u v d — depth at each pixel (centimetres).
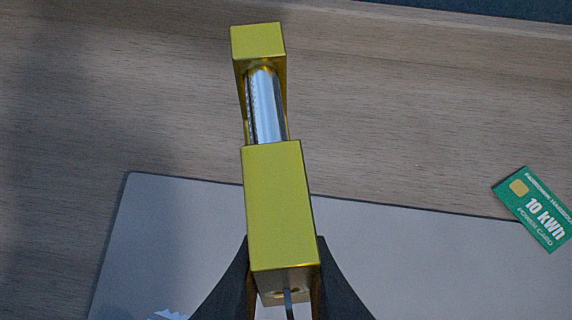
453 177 48.0
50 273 45.1
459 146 49.3
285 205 11.3
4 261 45.7
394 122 50.5
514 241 44.8
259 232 11.0
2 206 47.9
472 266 44.0
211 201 47.1
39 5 54.3
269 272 10.7
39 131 51.1
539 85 51.9
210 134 50.5
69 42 55.7
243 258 12.1
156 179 48.2
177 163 49.3
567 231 44.8
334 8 46.9
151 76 53.6
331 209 46.5
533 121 50.2
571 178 47.6
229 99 52.1
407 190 47.5
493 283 43.3
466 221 45.7
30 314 43.7
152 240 45.7
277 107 13.4
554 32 45.1
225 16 50.6
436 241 45.0
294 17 48.8
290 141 12.3
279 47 13.9
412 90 52.0
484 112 50.8
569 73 50.3
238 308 9.5
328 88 52.4
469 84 52.2
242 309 10.0
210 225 46.1
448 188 47.5
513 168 48.2
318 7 47.0
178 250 45.2
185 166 49.1
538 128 49.9
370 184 47.9
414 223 45.7
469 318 42.2
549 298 42.7
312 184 48.0
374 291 43.3
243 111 16.4
